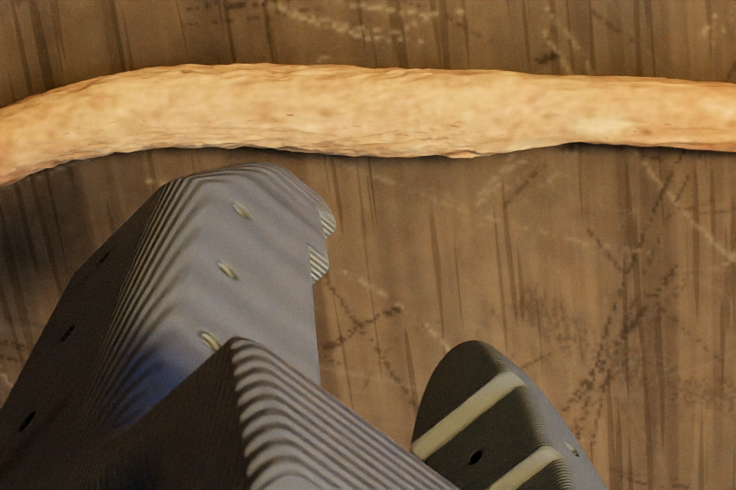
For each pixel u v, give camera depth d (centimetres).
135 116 17.5
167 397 6.0
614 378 19.7
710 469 20.2
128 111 17.5
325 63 18.1
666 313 19.2
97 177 19.0
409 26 17.9
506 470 11.4
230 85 17.4
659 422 19.9
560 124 17.2
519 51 17.9
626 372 19.6
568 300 19.3
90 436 6.6
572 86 17.1
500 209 18.8
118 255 9.3
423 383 19.9
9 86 18.6
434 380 12.9
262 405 5.2
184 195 9.6
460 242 19.0
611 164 18.4
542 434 11.4
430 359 19.8
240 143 17.7
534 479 11.3
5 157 17.9
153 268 8.5
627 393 19.8
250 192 10.4
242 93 17.4
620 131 17.2
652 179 18.5
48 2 18.1
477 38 17.9
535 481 11.3
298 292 9.7
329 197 18.9
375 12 17.8
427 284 19.3
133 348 7.5
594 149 18.3
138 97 17.5
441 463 12.3
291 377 5.8
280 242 10.1
